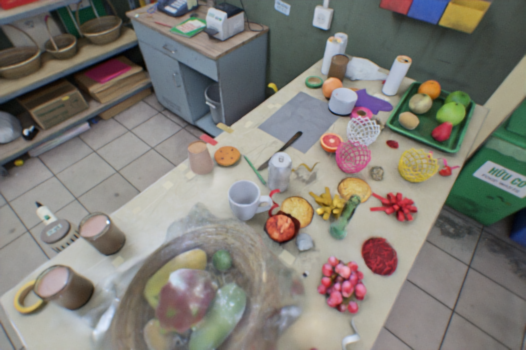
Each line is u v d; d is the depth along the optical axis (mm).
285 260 698
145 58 1978
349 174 876
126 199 1769
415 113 1050
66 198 1768
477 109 1091
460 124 1024
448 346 1287
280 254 708
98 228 643
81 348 575
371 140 907
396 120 1037
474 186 1557
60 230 733
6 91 1647
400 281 670
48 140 2021
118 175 1890
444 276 1489
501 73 1079
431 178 870
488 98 1161
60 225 744
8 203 1740
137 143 2083
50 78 1775
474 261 1544
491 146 1344
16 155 1857
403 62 1034
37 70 1783
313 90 1156
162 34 1647
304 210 775
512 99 1107
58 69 1802
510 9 956
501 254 1572
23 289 630
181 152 2031
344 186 830
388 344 1289
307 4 1420
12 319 607
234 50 1537
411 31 1191
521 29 969
